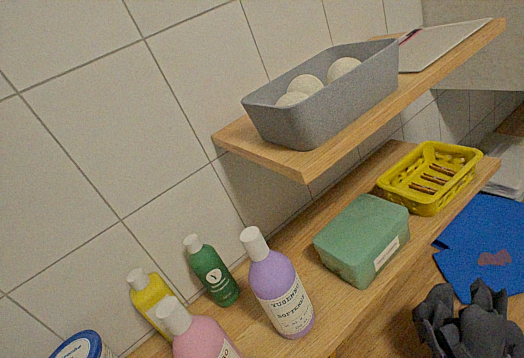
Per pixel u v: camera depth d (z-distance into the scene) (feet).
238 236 2.311
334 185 2.753
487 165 2.259
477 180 2.175
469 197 2.115
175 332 1.305
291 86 1.516
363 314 1.720
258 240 1.420
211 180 2.066
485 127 4.168
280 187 2.418
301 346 1.658
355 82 1.294
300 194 2.559
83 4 1.455
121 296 1.922
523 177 3.027
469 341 1.832
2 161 1.436
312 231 2.366
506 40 2.435
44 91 1.456
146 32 1.631
